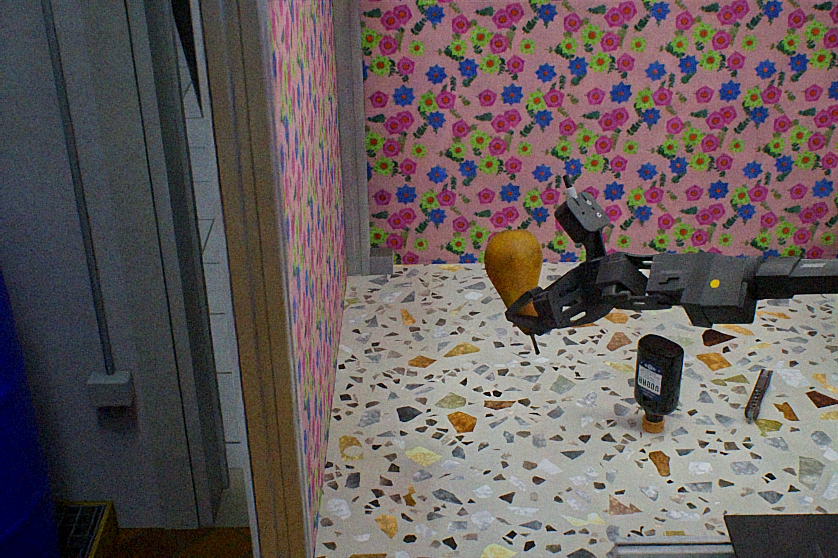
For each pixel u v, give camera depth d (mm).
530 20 1899
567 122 1984
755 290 1211
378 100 1967
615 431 1679
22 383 2087
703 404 1732
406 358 1852
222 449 2637
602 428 1686
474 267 2104
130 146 2138
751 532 1439
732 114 1977
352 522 1522
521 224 2078
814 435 1663
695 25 1903
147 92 2094
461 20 1900
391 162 2021
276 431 972
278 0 1196
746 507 1534
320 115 1625
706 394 1754
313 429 1478
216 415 2592
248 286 895
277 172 876
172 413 2426
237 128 842
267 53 832
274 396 945
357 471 1612
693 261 1255
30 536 2138
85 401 2419
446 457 1635
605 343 1880
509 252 1419
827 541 1423
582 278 1343
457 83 1952
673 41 1916
